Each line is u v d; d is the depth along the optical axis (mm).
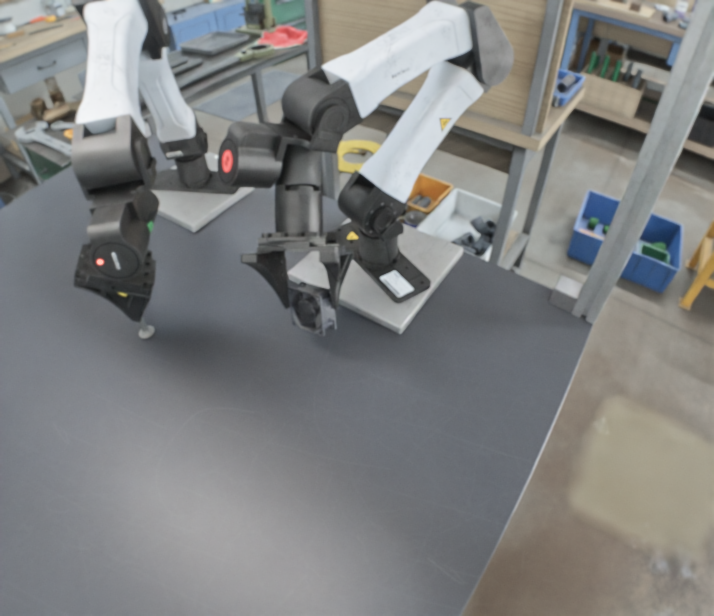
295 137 488
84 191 467
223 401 597
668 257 1959
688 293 1825
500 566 1219
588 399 1582
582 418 1532
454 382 616
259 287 735
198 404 593
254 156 473
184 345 658
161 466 534
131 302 604
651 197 503
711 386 1598
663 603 1113
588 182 2524
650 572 1174
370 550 473
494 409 588
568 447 1461
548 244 2145
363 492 518
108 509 495
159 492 512
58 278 756
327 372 628
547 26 924
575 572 1194
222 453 548
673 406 1548
